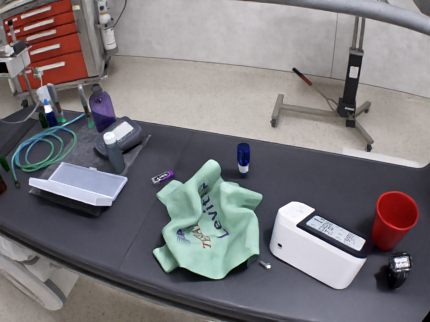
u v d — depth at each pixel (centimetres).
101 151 87.7
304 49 263.5
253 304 58.8
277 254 65.0
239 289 61.2
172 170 85.4
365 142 219.3
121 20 298.9
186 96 271.6
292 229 61.5
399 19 57.6
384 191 75.2
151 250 68.7
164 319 142.5
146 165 87.3
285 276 62.3
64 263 72.9
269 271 63.5
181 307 64.8
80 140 96.0
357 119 237.9
